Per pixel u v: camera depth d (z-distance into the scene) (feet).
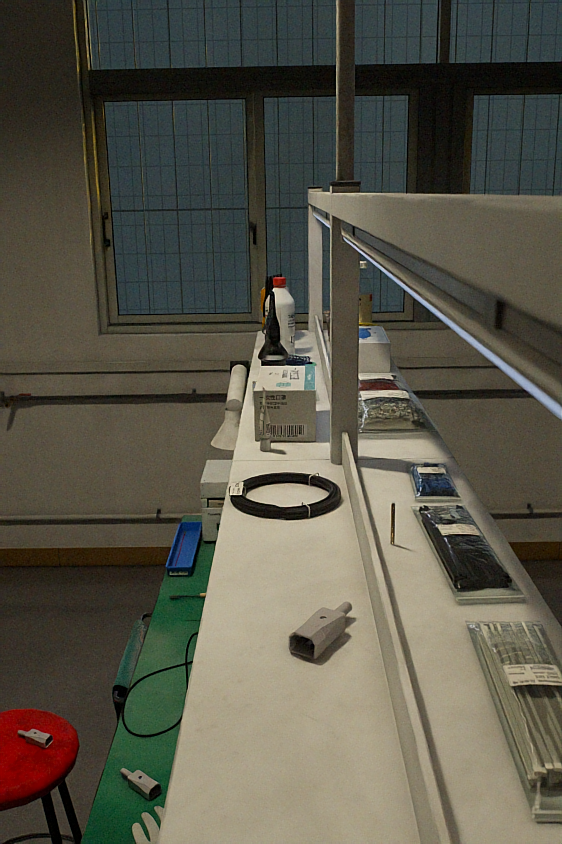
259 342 7.214
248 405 5.091
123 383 12.363
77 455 12.690
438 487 3.556
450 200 1.018
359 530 3.015
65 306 12.039
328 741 1.970
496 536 3.116
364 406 4.636
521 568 2.850
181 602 6.572
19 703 9.640
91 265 11.869
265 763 1.897
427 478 3.680
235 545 3.077
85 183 11.546
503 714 2.059
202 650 2.373
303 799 1.782
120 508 12.935
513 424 12.507
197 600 6.600
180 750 1.947
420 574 2.819
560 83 11.289
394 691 2.044
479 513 3.339
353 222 2.460
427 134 11.476
